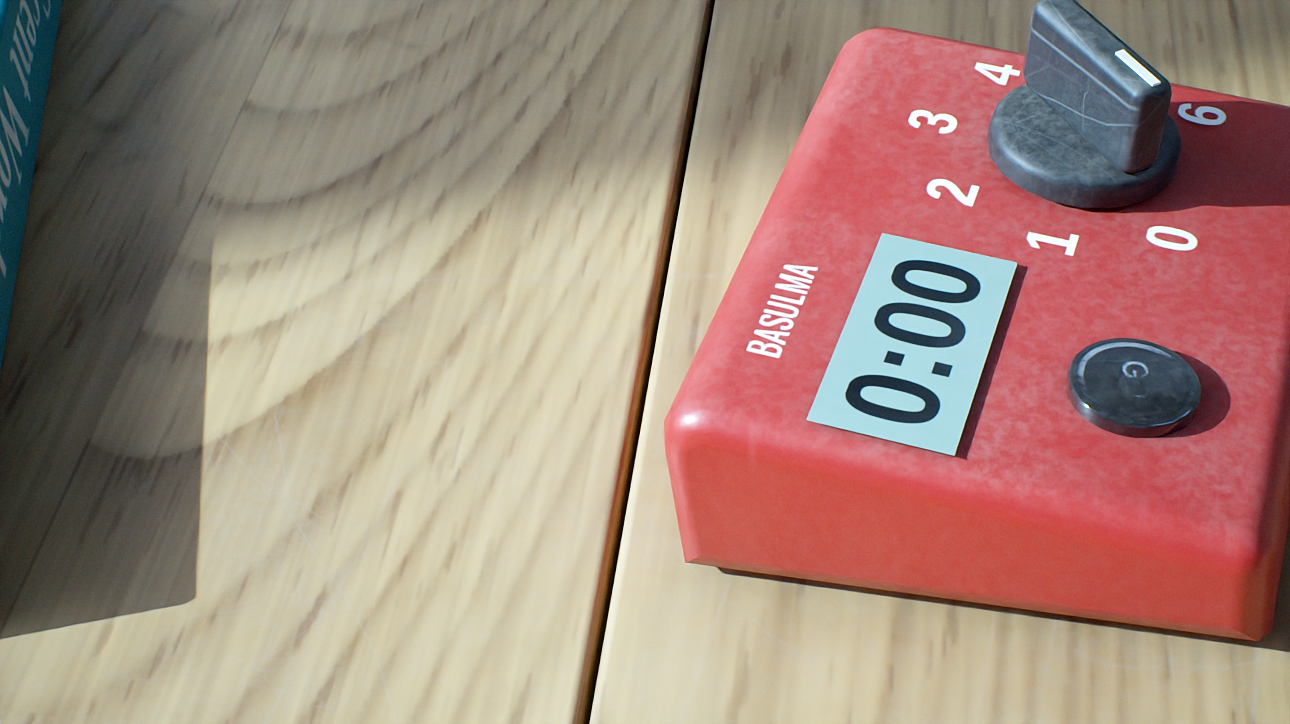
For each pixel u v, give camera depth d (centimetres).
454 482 33.8
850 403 29.3
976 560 29.1
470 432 34.7
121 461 35.4
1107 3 41.9
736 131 40.3
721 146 40.0
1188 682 28.7
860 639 30.1
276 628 31.9
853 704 29.2
